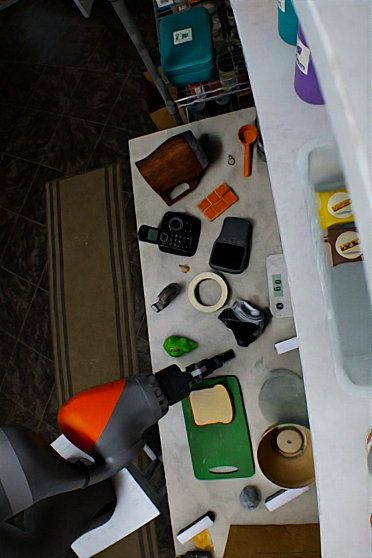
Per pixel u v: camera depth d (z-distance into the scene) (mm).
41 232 2158
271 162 411
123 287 1946
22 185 2252
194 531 790
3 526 618
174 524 839
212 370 614
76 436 527
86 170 2112
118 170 2041
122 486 906
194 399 840
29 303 2126
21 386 2081
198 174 884
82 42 2264
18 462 421
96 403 550
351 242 356
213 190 909
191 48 804
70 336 2009
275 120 415
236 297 860
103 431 528
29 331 2104
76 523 757
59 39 2337
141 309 1904
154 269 932
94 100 2162
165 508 1741
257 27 436
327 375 367
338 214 363
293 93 412
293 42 409
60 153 2188
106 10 2245
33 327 2098
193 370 627
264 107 421
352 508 341
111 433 531
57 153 2195
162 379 616
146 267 940
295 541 687
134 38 645
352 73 86
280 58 421
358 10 87
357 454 348
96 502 843
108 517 884
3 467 406
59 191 2149
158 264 930
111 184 2042
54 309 2062
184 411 856
